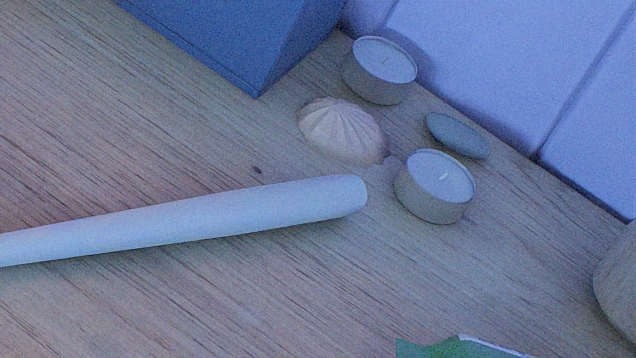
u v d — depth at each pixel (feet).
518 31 2.863
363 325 2.460
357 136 2.740
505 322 2.575
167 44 2.807
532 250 2.732
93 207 2.448
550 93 2.880
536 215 2.807
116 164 2.536
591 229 2.831
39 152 2.497
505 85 2.922
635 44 2.756
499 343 2.534
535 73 2.880
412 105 2.921
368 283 2.533
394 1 2.980
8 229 2.355
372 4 2.994
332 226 2.603
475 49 2.923
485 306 2.587
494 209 2.779
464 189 2.707
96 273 2.350
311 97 2.836
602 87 2.822
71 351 2.226
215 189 2.572
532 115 2.918
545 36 2.839
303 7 2.647
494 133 2.976
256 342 2.357
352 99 2.872
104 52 2.731
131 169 2.540
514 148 2.967
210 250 2.466
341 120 2.739
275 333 2.384
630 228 2.601
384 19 3.007
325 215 2.554
